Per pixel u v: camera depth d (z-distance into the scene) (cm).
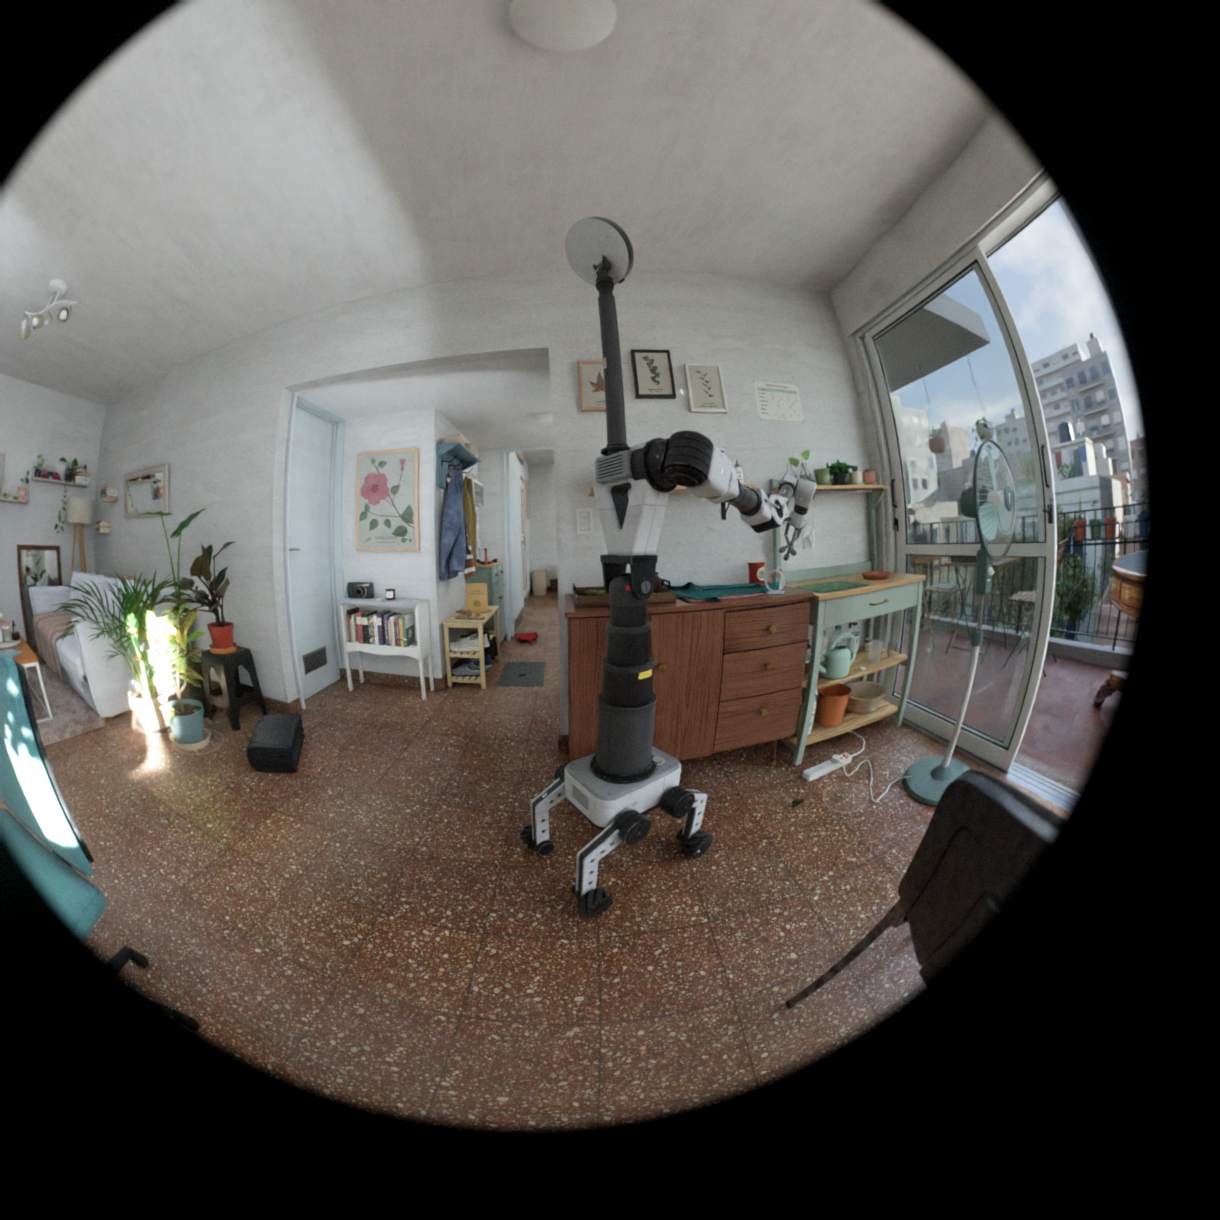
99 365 159.6
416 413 265.2
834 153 68.1
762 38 30.1
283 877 63.5
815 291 168.2
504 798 127.9
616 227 91.8
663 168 106.5
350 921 54.2
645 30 41.9
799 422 166.2
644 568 91.6
